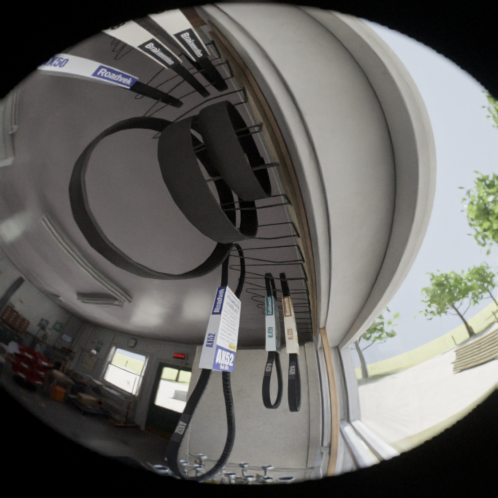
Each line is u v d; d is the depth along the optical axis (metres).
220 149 0.121
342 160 0.127
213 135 0.113
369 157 0.120
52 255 1.067
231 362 0.195
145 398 1.328
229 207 0.359
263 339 2.015
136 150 0.522
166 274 0.144
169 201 0.699
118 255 0.103
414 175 0.098
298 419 0.178
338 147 0.118
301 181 0.170
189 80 0.101
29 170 0.437
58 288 1.726
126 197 0.678
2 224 0.767
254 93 0.130
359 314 0.342
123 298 1.266
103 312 1.992
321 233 0.192
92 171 0.562
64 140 0.391
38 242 0.950
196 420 0.200
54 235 0.798
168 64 0.055
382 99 0.065
